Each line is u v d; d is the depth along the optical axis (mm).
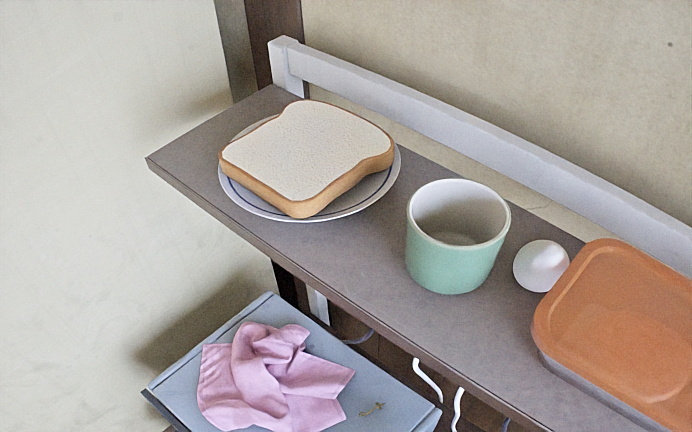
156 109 649
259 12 652
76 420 855
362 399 741
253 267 1032
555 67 433
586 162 477
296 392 730
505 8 427
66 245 652
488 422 1025
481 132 477
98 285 737
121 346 852
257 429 710
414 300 428
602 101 422
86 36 512
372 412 726
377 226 482
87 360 801
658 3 325
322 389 732
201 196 514
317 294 1020
